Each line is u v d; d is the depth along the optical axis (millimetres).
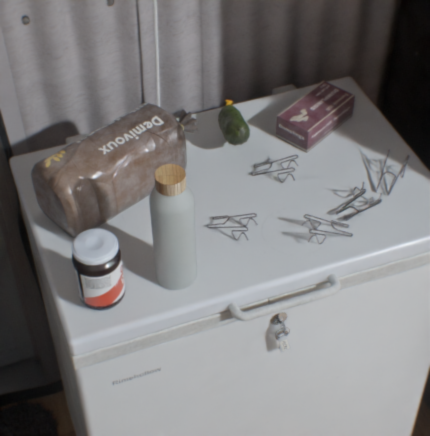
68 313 1339
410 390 1794
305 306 1461
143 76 1693
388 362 1685
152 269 1399
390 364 1693
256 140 1618
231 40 1727
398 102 1859
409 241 1434
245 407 1616
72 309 1344
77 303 1352
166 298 1356
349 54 1841
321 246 1428
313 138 1580
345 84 1732
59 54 1596
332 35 1809
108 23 1603
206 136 1628
